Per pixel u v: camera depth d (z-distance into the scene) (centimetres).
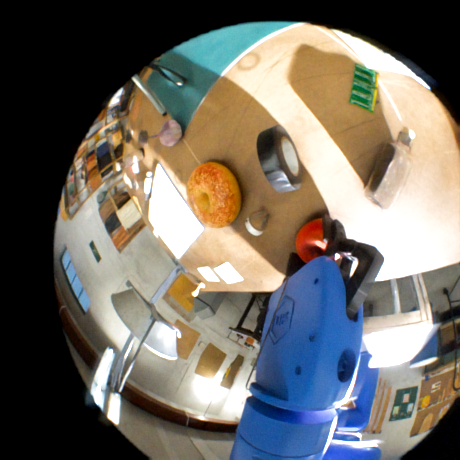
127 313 16.9
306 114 10.5
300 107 10.0
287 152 13.4
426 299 22.0
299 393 5.3
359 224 17.3
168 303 214.3
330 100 8.1
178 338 213.1
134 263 167.6
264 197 20.8
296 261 19.8
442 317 92.8
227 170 17.8
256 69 6.6
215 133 15.1
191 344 231.8
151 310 23.7
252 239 28.1
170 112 11.8
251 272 36.6
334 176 14.7
